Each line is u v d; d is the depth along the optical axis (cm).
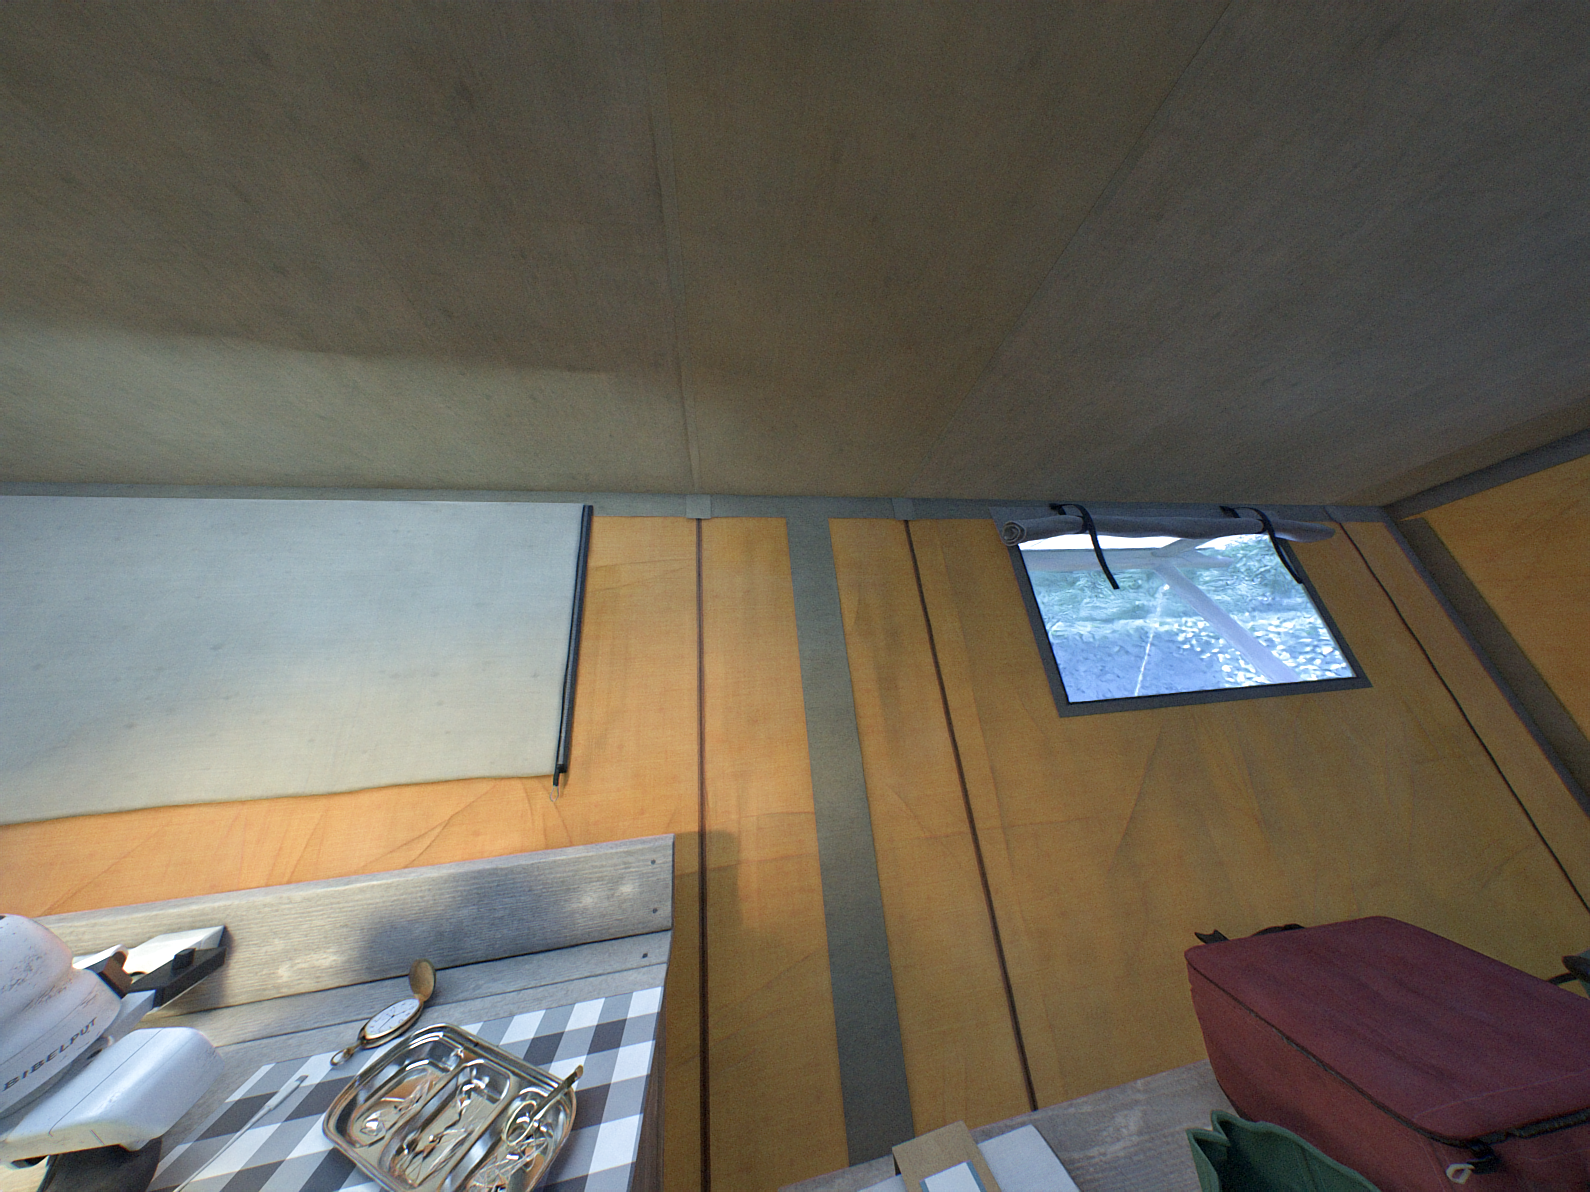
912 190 43.2
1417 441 96.5
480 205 40.8
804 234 46.1
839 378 64.7
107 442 63.0
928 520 97.9
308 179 37.8
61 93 32.2
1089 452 88.5
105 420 59.3
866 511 95.5
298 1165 30.6
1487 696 106.5
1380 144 42.9
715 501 89.7
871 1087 58.5
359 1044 39.3
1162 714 88.9
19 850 53.4
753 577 84.8
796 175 41.3
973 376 66.9
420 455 71.4
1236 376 71.5
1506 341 69.9
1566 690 101.8
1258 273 54.7
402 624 70.0
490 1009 43.3
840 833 69.8
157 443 63.9
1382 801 90.4
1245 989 52.3
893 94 36.7
